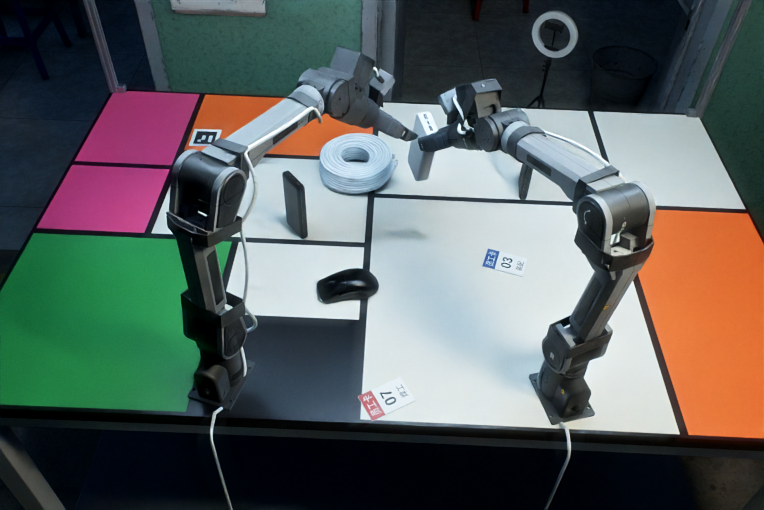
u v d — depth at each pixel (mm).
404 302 1326
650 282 1383
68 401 1152
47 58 3575
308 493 1723
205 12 1789
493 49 3784
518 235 1468
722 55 1674
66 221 1457
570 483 1763
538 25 2733
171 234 1439
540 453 1819
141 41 3728
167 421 1154
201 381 1121
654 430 1147
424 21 3989
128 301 1308
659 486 1765
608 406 1176
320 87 1079
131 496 1705
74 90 3375
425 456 1803
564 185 967
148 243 1418
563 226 1493
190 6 1759
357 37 1838
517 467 1789
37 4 3985
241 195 949
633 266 920
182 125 1712
